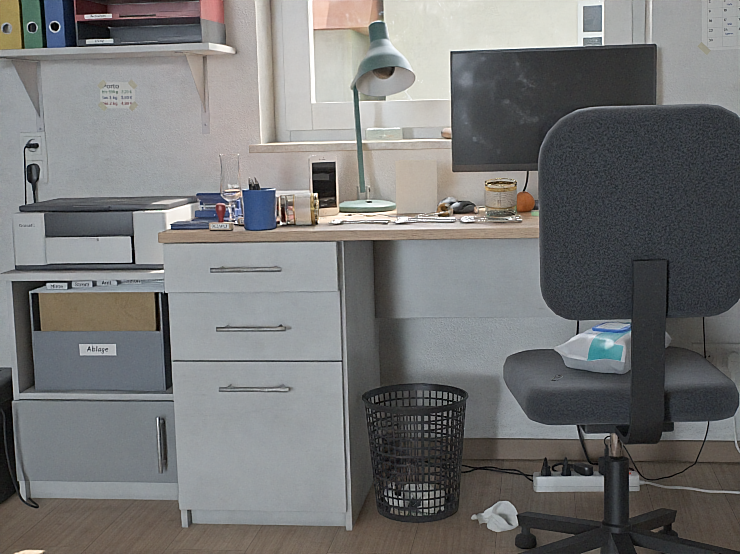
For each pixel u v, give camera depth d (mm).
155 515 3146
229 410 2971
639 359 2270
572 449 3526
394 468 3213
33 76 3568
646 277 2240
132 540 2967
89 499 3293
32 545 2953
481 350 3537
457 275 3395
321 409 2940
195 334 2956
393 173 3500
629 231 2251
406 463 3225
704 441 3467
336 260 2853
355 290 3078
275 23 3685
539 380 2455
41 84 3599
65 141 3617
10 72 3610
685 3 3328
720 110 2205
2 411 3172
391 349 3573
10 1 3270
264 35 3598
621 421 2388
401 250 3406
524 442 3542
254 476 2987
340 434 2942
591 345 2490
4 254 3692
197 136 3562
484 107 3284
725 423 3472
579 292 2278
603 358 2458
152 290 3211
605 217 2244
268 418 2961
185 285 2911
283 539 2944
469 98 3286
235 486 2997
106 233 3180
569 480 3240
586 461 3514
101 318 3243
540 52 3244
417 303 3421
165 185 3595
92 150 3610
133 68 3559
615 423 2404
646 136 2209
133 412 3197
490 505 3152
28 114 3621
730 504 3111
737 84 3339
